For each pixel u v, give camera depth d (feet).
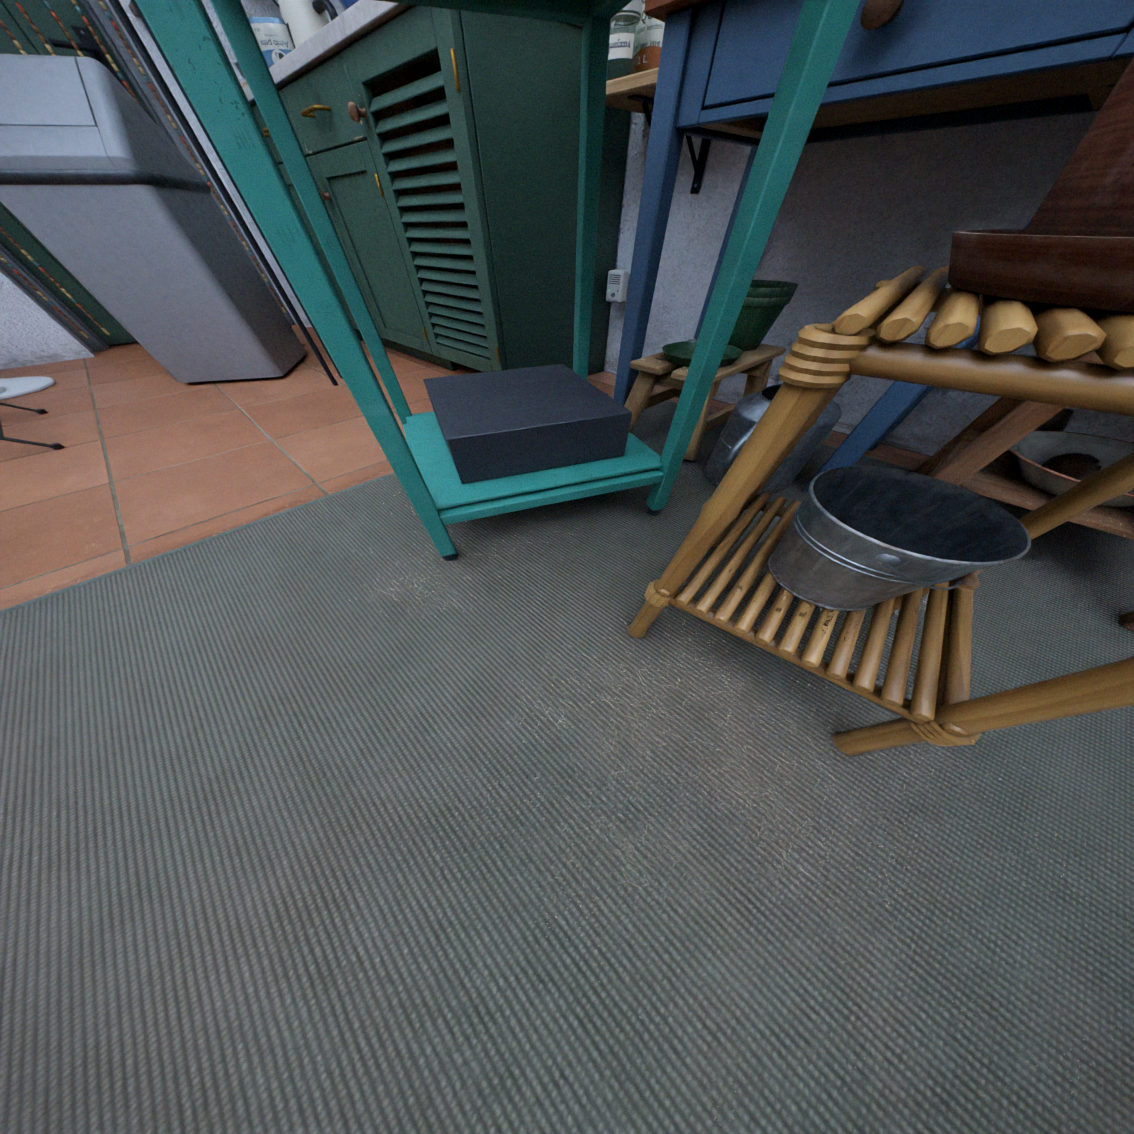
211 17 4.177
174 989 0.882
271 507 2.401
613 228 3.279
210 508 2.399
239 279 3.865
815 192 2.370
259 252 1.051
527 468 1.835
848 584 1.008
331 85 2.712
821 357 0.537
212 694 1.435
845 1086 0.774
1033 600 1.743
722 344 1.368
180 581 1.894
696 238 2.974
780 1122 0.744
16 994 0.878
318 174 3.541
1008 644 1.566
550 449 1.777
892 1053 0.804
